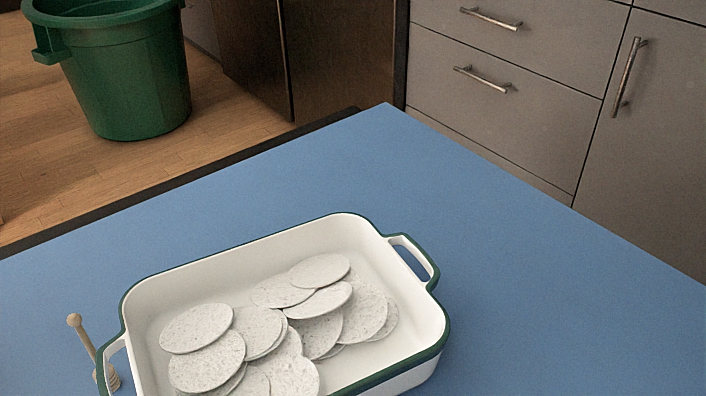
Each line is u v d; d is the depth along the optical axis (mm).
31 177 2106
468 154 861
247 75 2403
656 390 537
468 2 1330
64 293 651
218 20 2409
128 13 1922
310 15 1814
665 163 1099
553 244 699
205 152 2217
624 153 1162
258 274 633
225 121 2405
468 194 782
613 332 591
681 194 1099
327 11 1727
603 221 1277
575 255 683
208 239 719
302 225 632
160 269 678
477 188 793
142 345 547
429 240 710
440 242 706
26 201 1990
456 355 573
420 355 489
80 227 748
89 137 2324
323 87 1936
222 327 540
